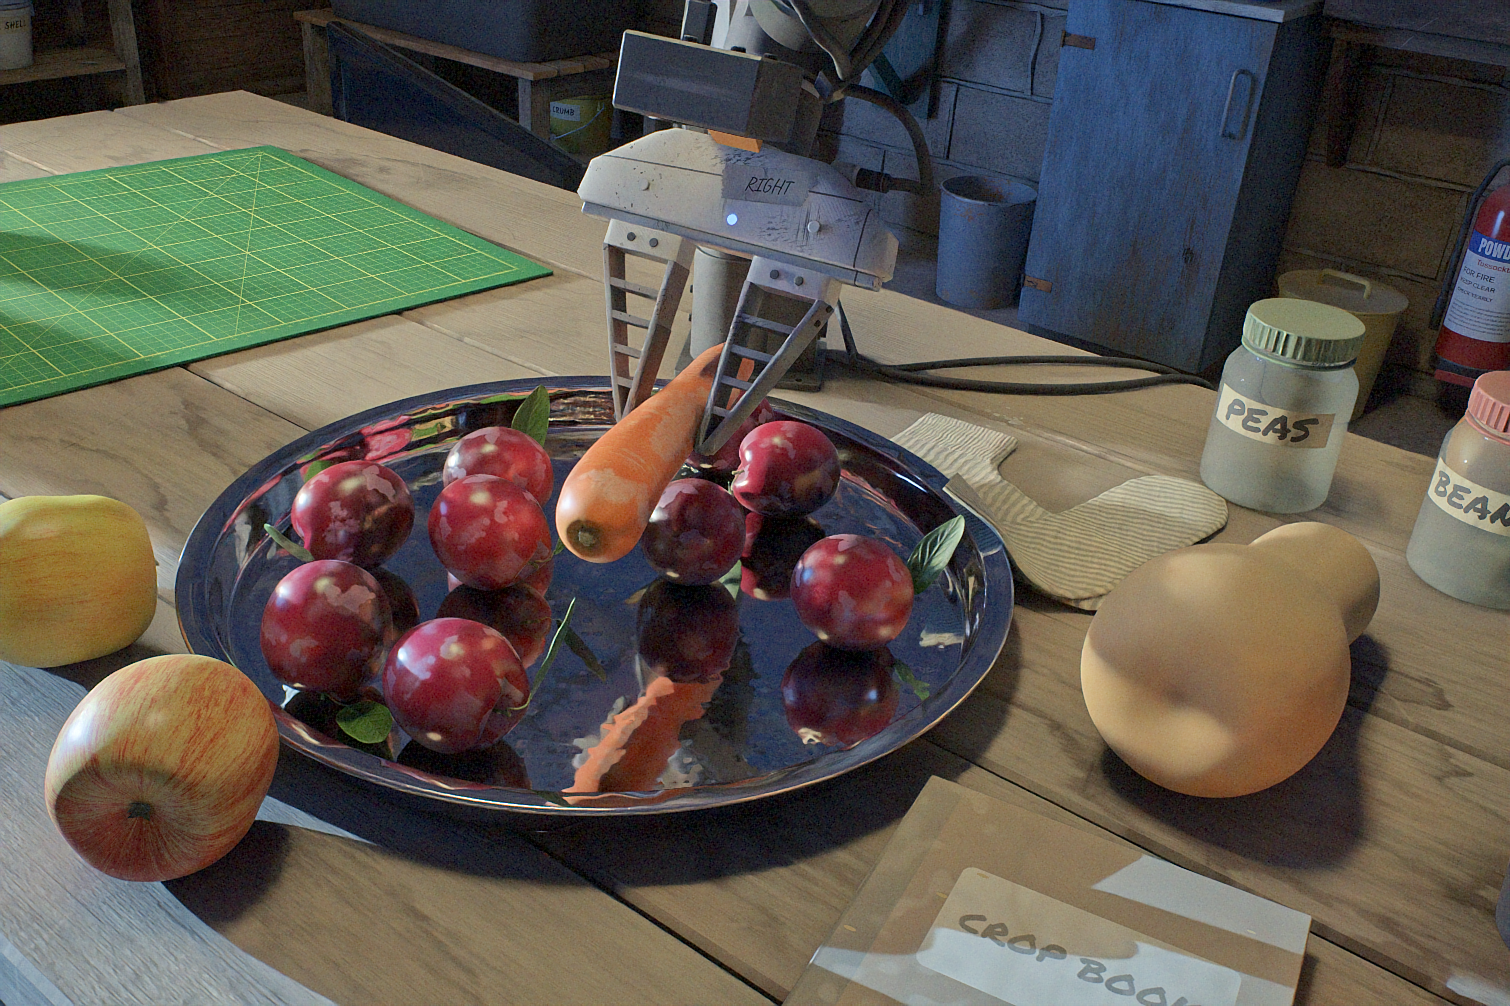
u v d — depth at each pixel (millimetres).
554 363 942
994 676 652
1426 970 506
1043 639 682
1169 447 888
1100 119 2830
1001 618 640
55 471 765
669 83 570
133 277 1021
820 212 623
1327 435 789
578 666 632
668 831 544
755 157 636
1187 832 564
